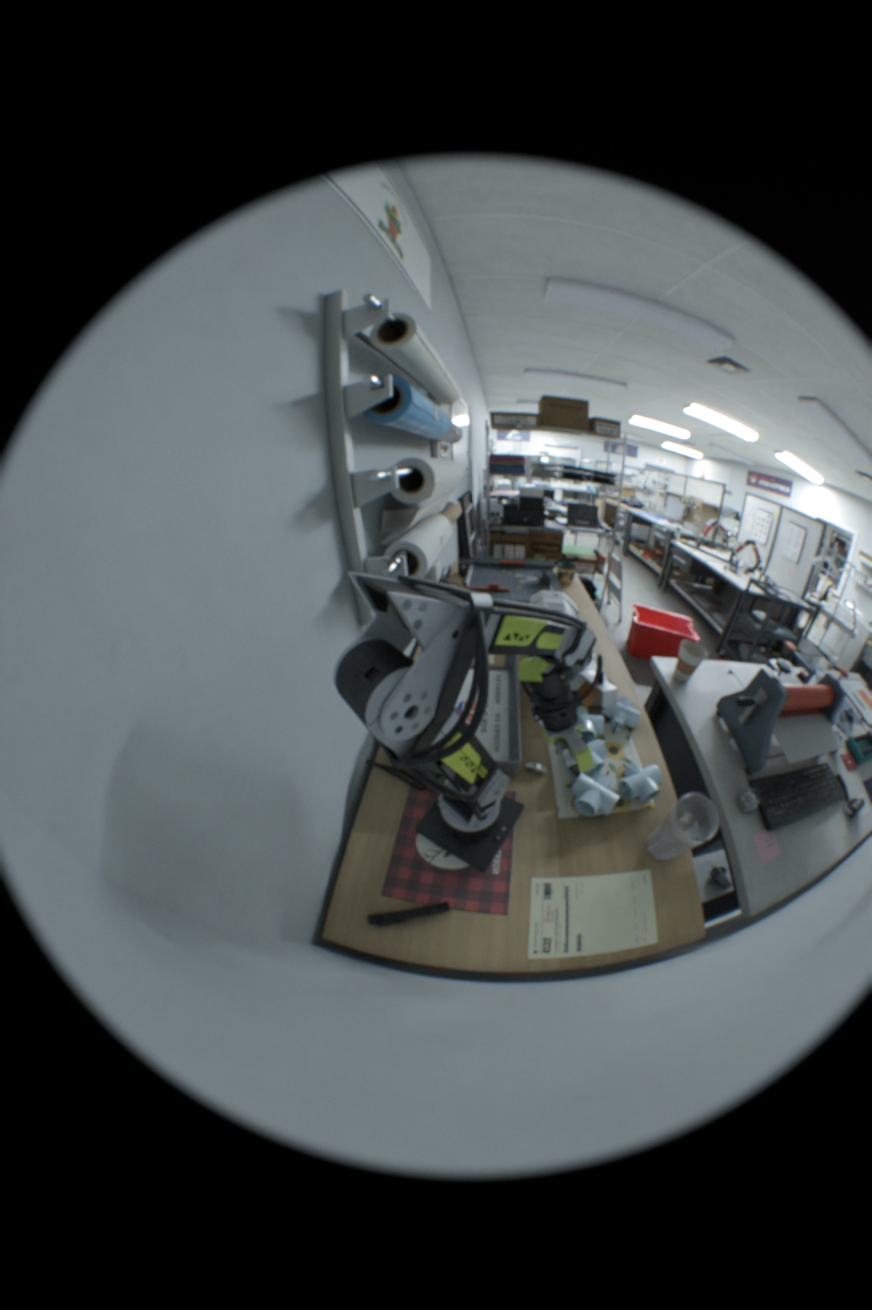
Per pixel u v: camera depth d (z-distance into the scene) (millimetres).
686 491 3387
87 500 51
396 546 516
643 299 513
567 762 398
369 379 258
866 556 1277
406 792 530
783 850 306
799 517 1570
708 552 2758
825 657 2275
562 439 6391
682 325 584
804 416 718
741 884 300
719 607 2772
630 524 4350
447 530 714
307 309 151
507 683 764
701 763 547
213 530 189
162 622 150
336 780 460
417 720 196
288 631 334
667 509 3915
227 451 172
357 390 291
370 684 174
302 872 323
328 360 246
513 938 317
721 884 716
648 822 448
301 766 362
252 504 232
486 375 2473
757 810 403
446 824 429
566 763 398
